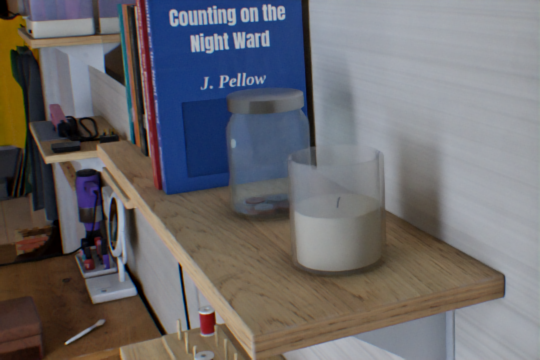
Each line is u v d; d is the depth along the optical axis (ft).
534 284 1.991
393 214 2.647
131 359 3.937
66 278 7.993
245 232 2.492
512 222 2.042
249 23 2.951
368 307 1.926
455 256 2.238
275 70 3.031
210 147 2.973
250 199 2.742
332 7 2.871
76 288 7.763
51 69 11.128
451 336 2.385
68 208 11.576
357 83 2.765
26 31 7.666
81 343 6.611
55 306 7.359
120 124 7.639
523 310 2.049
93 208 9.270
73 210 11.600
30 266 8.382
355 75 2.771
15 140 14.276
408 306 1.974
